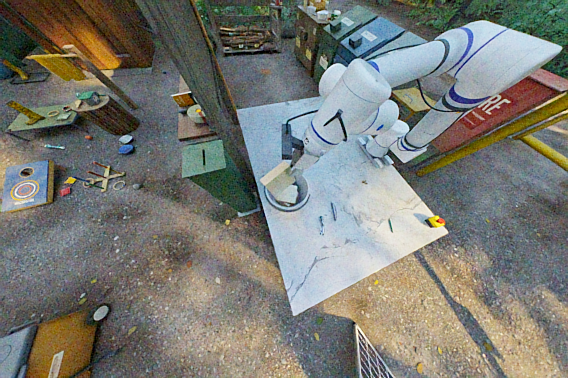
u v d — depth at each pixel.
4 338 0.822
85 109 1.749
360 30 2.120
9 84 2.510
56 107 2.070
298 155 0.411
